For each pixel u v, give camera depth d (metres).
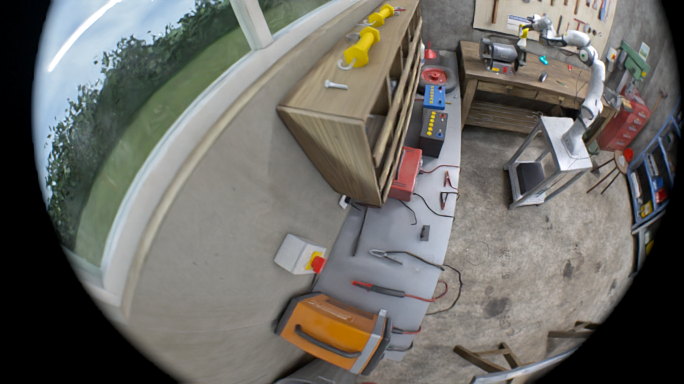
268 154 0.354
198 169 0.208
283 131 0.390
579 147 0.588
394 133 0.623
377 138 0.438
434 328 0.629
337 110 0.311
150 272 0.077
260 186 0.336
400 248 0.678
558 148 0.717
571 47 0.965
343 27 0.560
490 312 0.565
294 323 0.309
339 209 0.745
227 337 0.138
